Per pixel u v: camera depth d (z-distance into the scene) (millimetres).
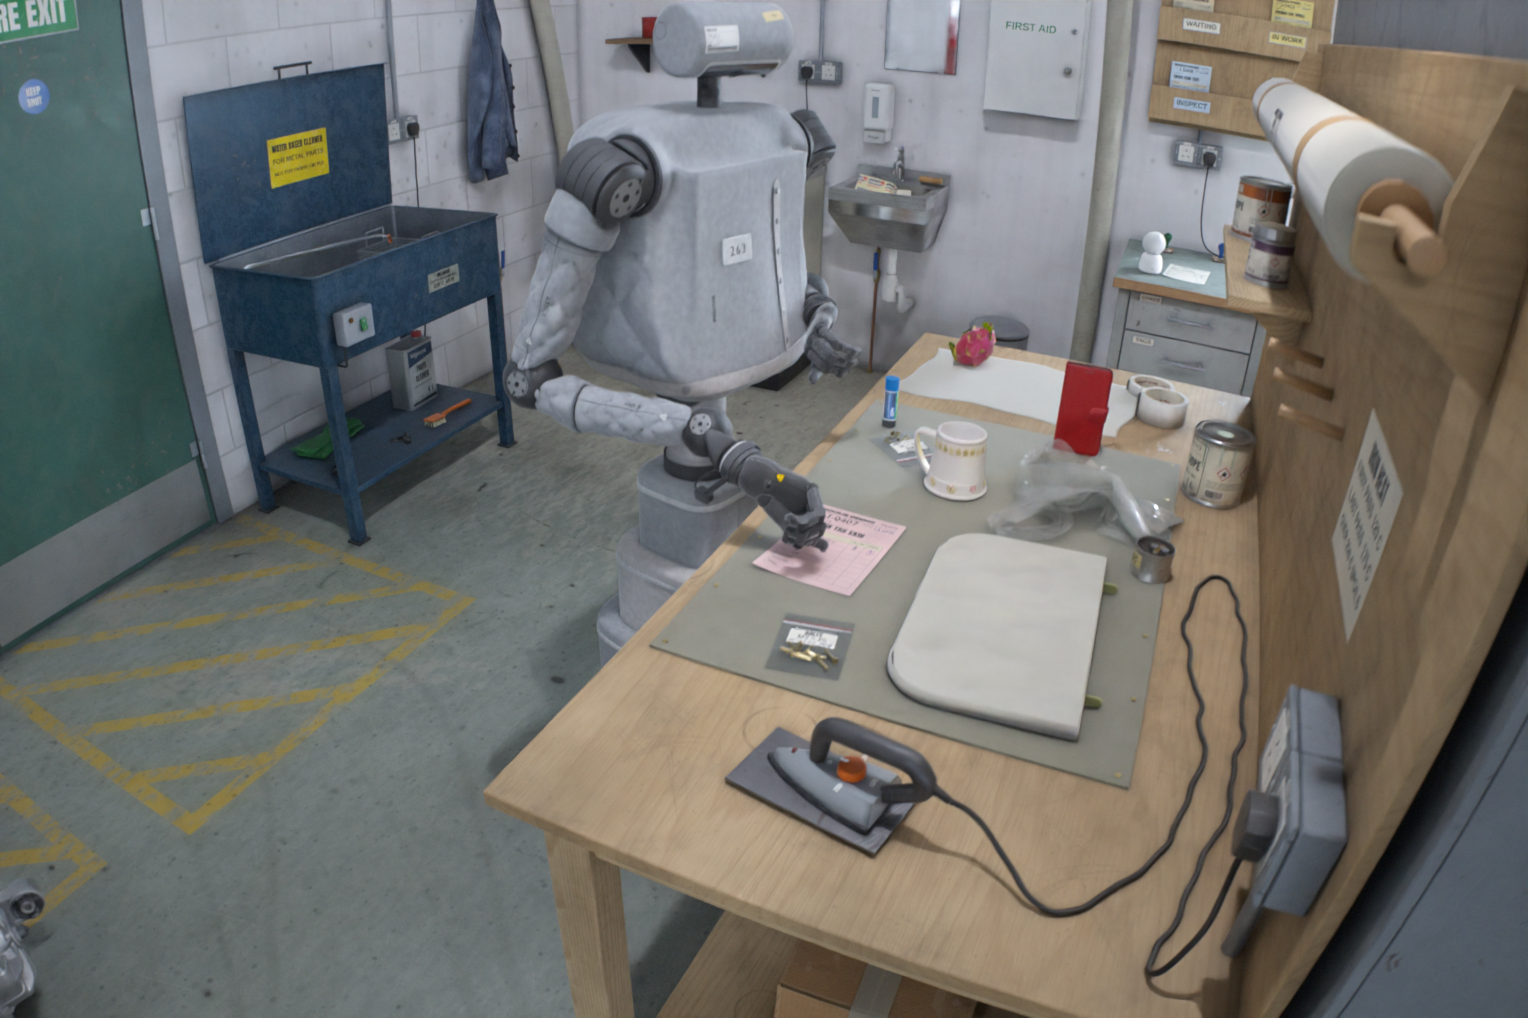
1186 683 1142
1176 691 1129
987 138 3692
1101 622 1251
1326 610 869
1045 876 890
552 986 1682
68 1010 1512
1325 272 1250
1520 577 448
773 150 1541
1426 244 477
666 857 917
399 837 1986
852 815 934
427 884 1879
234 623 2639
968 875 895
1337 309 1116
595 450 3634
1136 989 769
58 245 2345
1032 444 1729
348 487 2927
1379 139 593
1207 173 3306
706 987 1406
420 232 3434
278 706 2338
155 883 1812
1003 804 976
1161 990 765
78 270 2426
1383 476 755
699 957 1455
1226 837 919
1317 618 900
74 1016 1503
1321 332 1212
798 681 1149
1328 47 1454
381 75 3195
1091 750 1038
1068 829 942
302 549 2999
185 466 2952
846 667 1173
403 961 1709
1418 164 556
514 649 2579
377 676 2461
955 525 1472
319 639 2590
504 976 1696
